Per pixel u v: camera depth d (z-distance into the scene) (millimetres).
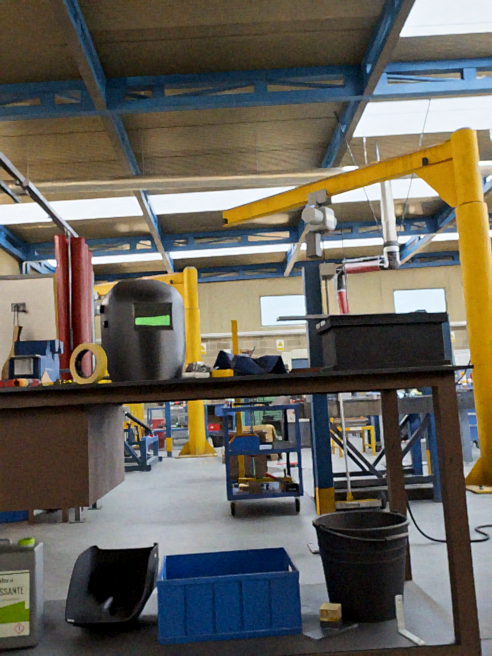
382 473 5184
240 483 5261
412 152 5898
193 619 1640
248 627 1646
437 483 4640
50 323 5366
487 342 5277
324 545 1787
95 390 1596
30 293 5396
